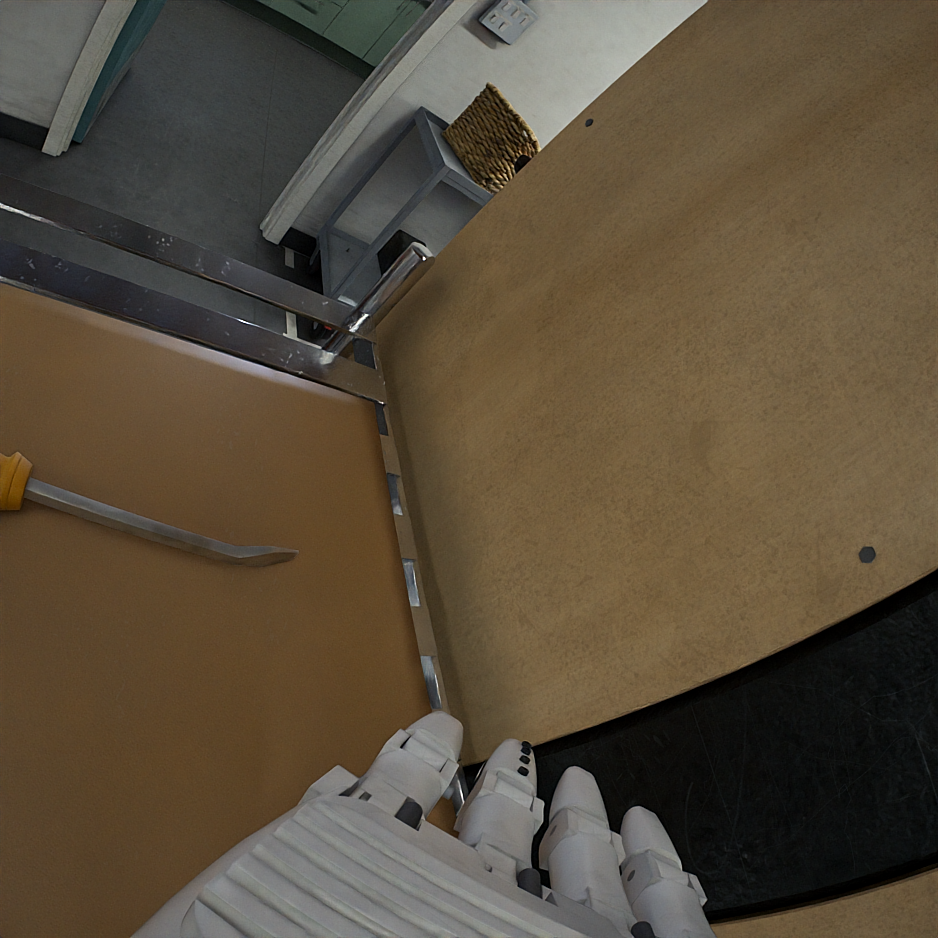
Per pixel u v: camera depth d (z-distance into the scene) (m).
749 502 0.265
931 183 0.216
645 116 0.363
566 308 0.380
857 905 0.174
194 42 2.762
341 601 0.317
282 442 0.349
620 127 0.379
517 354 0.405
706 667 0.261
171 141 2.136
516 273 0.425
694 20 0.345
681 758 0.257
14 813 0.151
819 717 0.216
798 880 0.197
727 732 0.244
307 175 2.054
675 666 0.273
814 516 0.240
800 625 0.234
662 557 0.293
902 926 0.156
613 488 0.325
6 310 0.252
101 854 0.166
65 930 0.137
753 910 0.210
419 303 0.510
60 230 1.516
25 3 1.136
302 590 0.303
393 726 0.294
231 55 2.975
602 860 0.096
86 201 1.647
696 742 0.254
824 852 0.194
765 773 0.225
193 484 0.290
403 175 2.160
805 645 0.234
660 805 0.257
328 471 0.362
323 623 0.301
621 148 0.374
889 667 0.200
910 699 0.189
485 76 1.868
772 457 0.261
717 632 0.262
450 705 0.376
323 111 3.360
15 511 0.213
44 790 0.165
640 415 0.322
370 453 0.398
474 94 1.923
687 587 0.279
